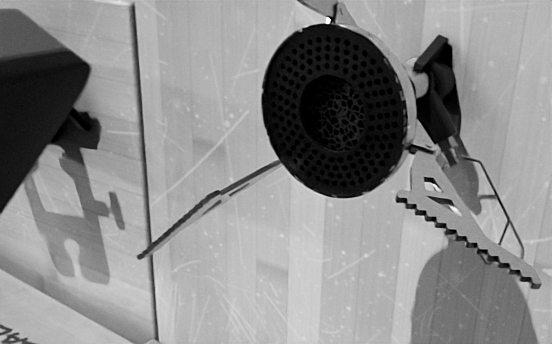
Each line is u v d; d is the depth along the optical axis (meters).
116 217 0.422
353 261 0.343
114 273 0.443
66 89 0.058
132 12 0.359
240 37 0.330
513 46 0.268
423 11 0.281
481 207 0.298
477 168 0.293
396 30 0.289
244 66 0.335
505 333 0.315
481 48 0.274
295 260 0.362
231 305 0.399
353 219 0.334
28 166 0.064
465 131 0.290
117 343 0.435
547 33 0.260
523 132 0.278
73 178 0.430
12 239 0.487
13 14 0.055
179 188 0.386
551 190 0.280
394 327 0.345
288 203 0.351
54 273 0.476
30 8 0.395
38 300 0.461
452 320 0.326
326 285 0.358
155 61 0.362
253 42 0.327
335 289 0.356
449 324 0.328
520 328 0.310
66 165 0.428
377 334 0.352
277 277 0.373
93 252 0.446
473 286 0.314
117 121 0.392
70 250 0.457
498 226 0.298
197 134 0.365
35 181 0.450
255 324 0.394
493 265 0.305
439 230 0.313
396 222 0.323
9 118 0.051
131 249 0.426
